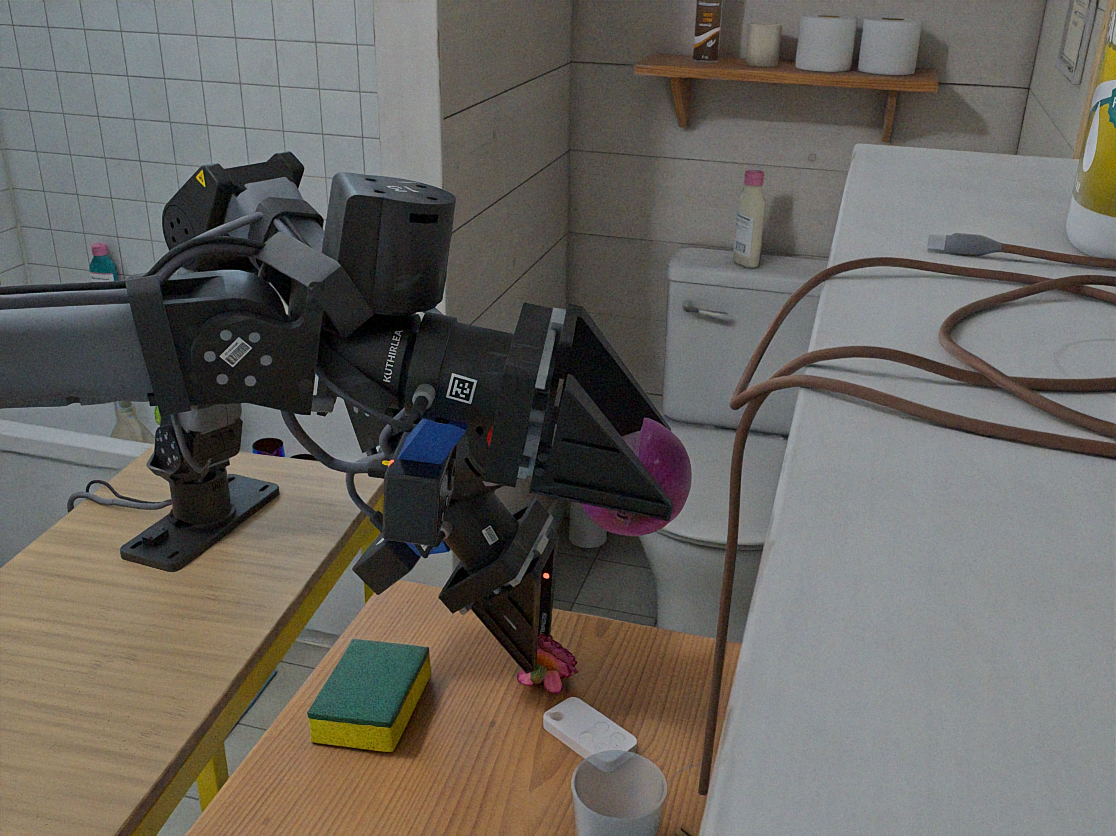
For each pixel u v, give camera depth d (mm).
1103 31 1293
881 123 2331
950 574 275
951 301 469
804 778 209
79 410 3096
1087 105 1328
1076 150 1358
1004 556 283
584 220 2607
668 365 2491
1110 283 475
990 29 2199
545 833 783
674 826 791
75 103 2857
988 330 437
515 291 2285
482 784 825
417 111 1752
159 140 2832
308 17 2582
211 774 1569
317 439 2963
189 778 905
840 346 418
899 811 202
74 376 547
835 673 238
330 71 2622
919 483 318
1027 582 272
